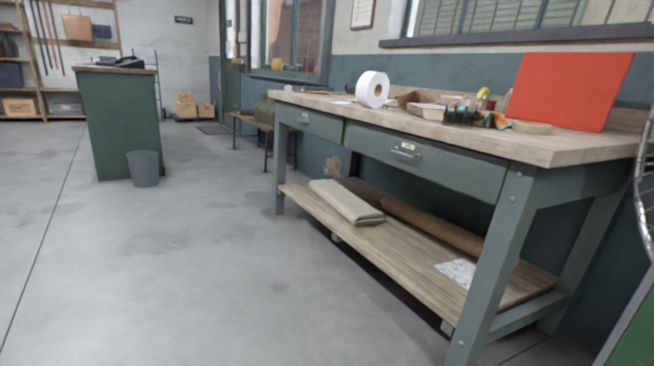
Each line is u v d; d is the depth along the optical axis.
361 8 2.277
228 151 4.066
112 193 2.602
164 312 1.409
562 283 1.339
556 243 1.421
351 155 2.486
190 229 2.118
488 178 0.919
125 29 5.407
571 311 1.376
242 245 1.969
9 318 1.328
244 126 4.848
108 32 5.202
